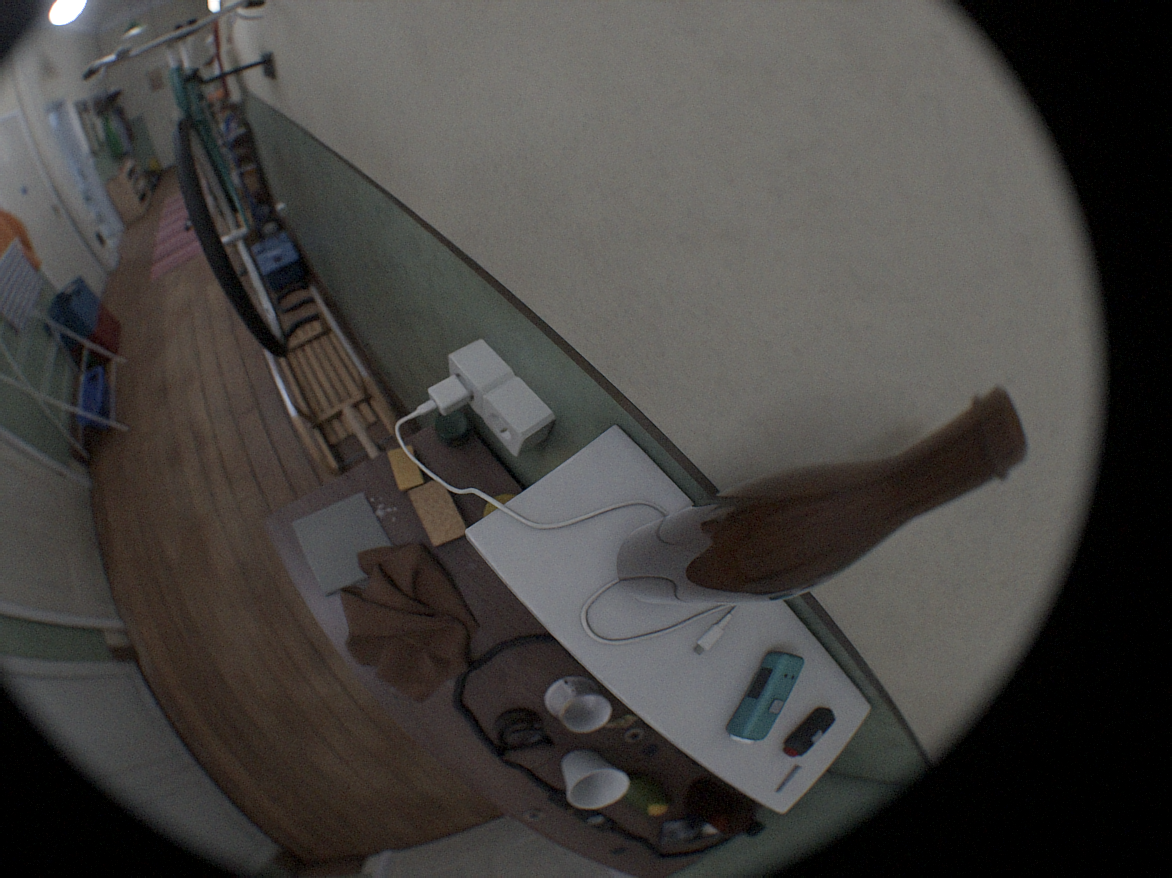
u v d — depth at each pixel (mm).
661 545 248
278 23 448
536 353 366
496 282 354
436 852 354
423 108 279
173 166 3707
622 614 216
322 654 967
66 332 1102
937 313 74
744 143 113
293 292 2004
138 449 1310
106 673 441
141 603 870
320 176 740
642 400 270
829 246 107
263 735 669
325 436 1504
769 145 104
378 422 1568
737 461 214
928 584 88
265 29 548
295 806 441
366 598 468
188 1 1625
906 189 65
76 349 1316
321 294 2002
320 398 1595
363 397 1587
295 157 910
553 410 402
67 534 755
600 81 145
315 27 336
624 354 261
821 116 77
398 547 529
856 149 74
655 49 110
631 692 178
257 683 824
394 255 571
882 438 115
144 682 604
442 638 455
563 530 253
